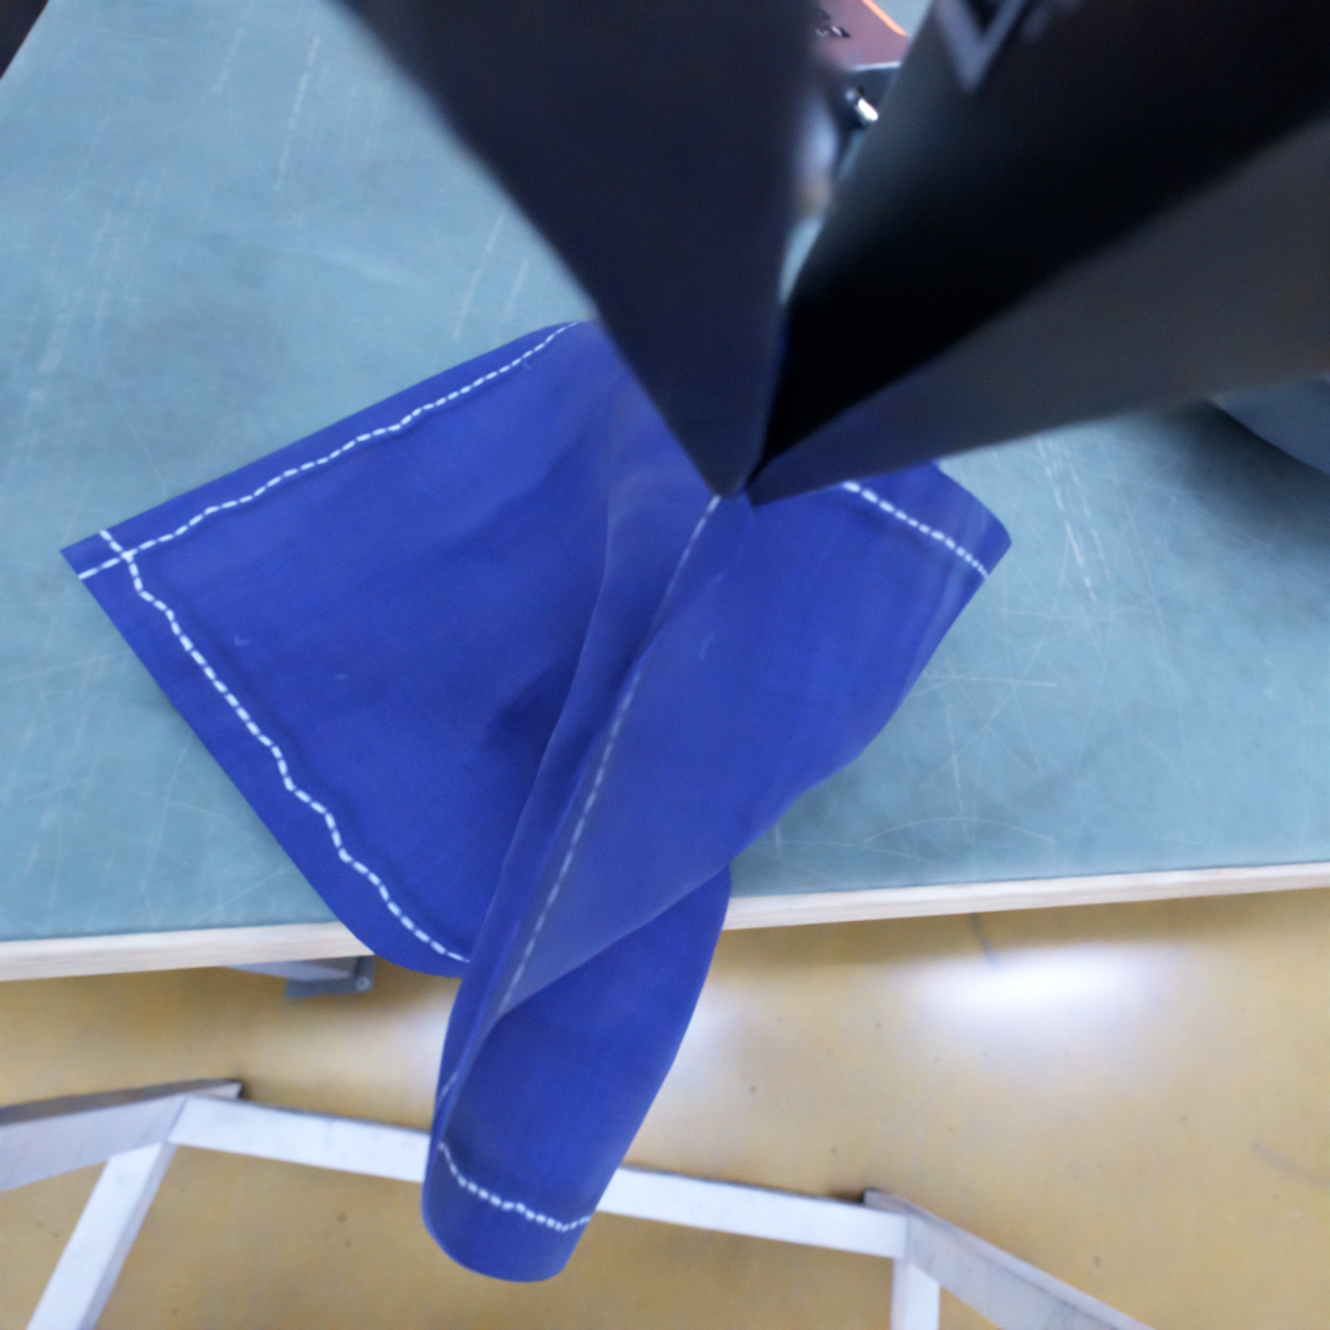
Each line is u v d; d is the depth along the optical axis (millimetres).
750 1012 853
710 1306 729
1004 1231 815
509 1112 97
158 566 120
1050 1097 888
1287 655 173
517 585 134
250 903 105
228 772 109
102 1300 559
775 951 888
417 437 142
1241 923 1049
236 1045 733
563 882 71
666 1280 730
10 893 99
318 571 125
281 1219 685
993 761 142
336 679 119
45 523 121
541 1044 103
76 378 133
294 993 756
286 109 175
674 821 86
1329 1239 890
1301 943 1057
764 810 95
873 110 212
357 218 166
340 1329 663
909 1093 854
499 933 94
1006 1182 837
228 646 116
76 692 111
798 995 872
